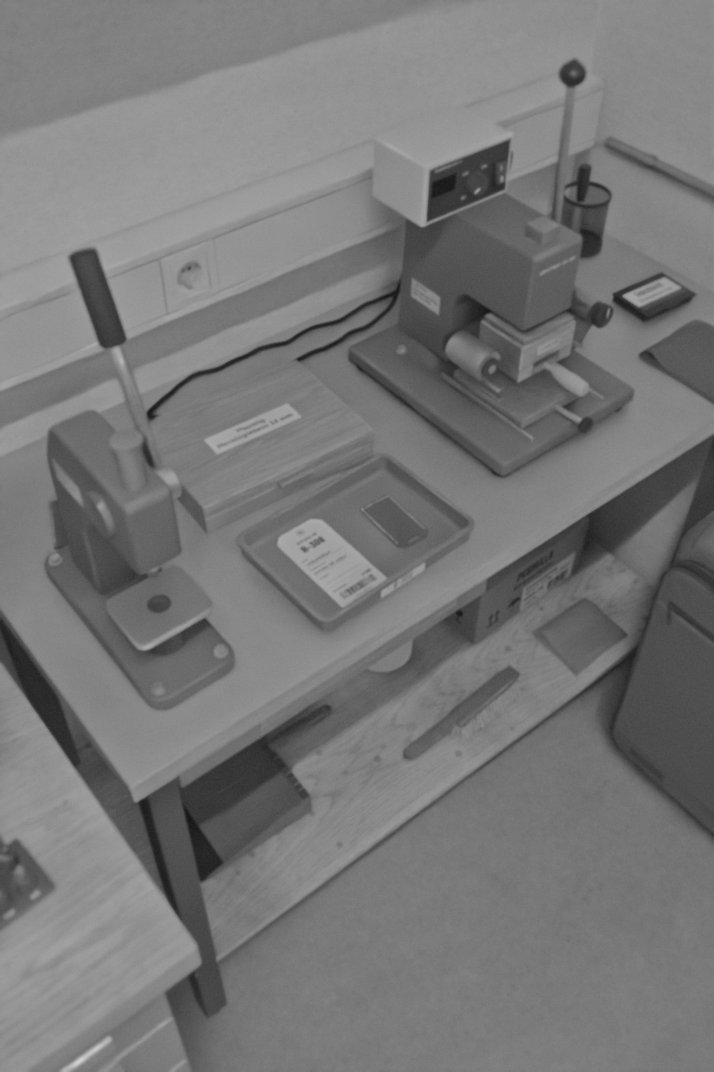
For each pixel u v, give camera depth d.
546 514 1.333
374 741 1.843
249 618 1.210
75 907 0.918
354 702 1.900
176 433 1.367
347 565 1.263
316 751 1.828
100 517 1.003
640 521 2.117
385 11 1.382
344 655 1.180
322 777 1.792
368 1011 1.724
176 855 1.308
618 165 1.751
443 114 1.337
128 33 1.174
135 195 1.302
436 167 1.251
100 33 1.154
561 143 1.269
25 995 0.866
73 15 1.124
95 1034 0.868
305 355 1.551
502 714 1.885
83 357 1.309
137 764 1.075
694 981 1.763
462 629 2.000
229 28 1.251
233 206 1.358
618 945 1.804
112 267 1.258
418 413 1.470
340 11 1.337
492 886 1.876
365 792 1.773
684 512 2.004
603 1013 1.725
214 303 1.395
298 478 1.324
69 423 1.038
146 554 1.006
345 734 1.852
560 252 1.277
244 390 1.431
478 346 1.322
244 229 1.354
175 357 1.500
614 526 2.190
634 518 2.128
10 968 0.881
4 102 1.131
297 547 1.283
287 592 1.215
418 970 1.771
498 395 1.414
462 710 1.809
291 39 1.315
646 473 1.424
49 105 1.165
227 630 1.198
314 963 1.778
